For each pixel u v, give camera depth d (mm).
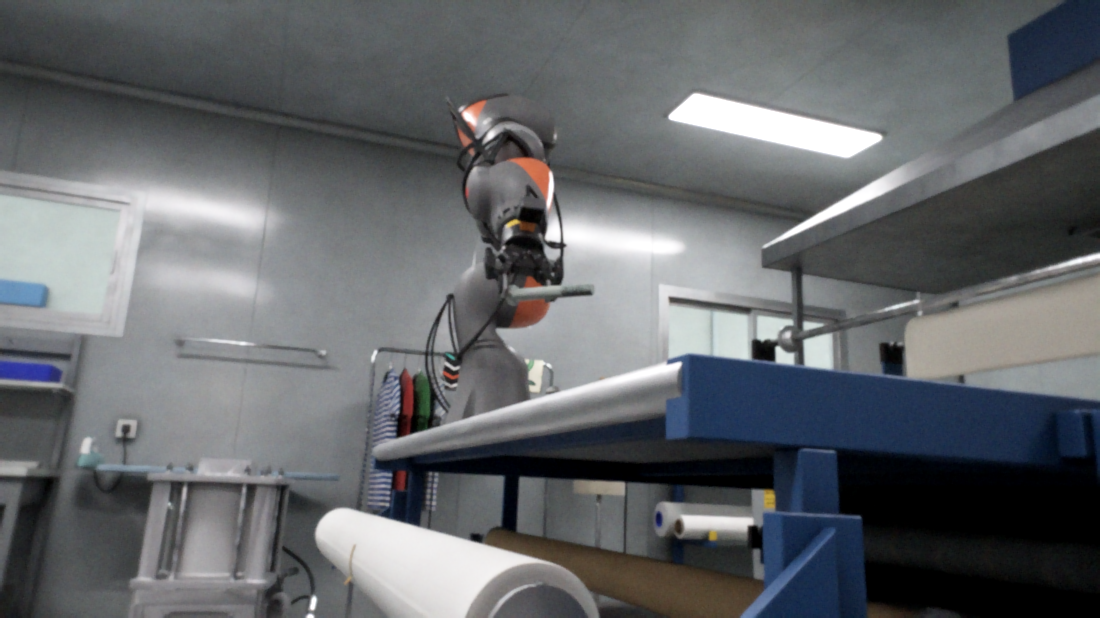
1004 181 2279
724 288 5402
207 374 4188
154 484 2844
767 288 5523
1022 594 2233
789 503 703
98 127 4255
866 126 4409
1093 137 2001
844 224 2758
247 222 4414
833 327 2616
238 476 2877
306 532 4196
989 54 3684
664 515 4650
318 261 4503
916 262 3048
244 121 4522
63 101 4224
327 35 3752
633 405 765
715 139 4637
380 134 4752
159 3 3574
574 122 4501
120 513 3931
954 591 2460
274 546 3212
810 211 5706
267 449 4213
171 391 4114
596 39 3680
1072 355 2391
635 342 5087
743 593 1126
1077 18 2433
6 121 4114
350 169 4675
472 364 1905
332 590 4183
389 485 3910
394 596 1009
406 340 4583
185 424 4105
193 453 4091
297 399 4314
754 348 2971
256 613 2800
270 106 4484
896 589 2710
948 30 3513
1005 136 2198
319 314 4445
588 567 1615
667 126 4501
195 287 4255
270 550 3162
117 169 4244
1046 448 796
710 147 4744
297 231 4497
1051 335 2460
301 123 4621
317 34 3748
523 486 4644
